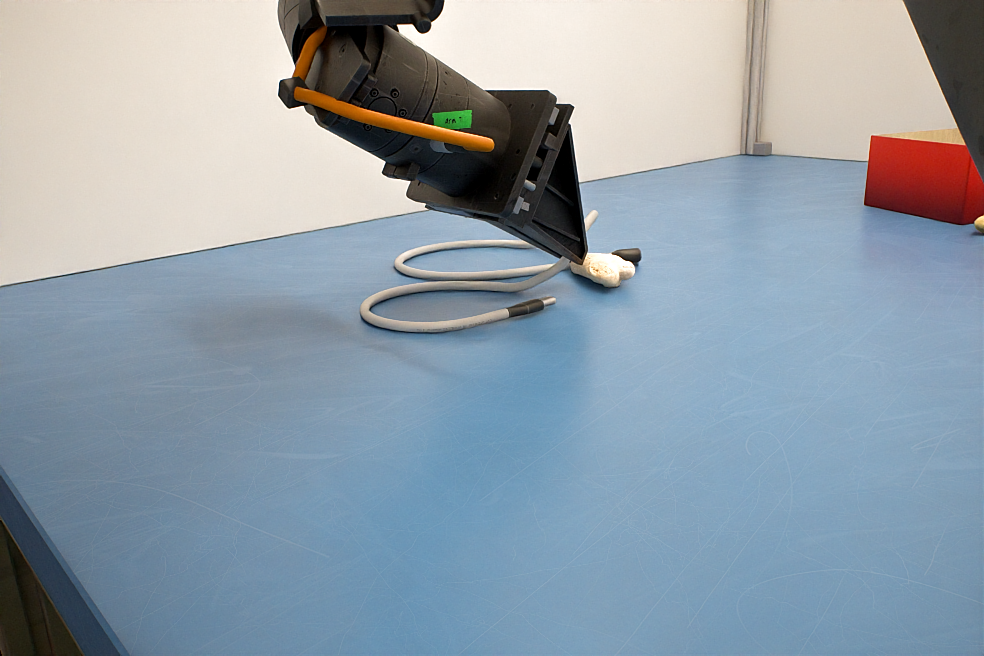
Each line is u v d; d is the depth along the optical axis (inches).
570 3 36.39
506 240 26.81
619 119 40.04
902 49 40.11
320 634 9.19
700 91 43.65
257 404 15.37
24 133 23.84
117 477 12.84
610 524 11.11
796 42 44.00
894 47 40.36
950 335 17.65
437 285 22.16
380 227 30.74
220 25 26.79
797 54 44.11
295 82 16.40
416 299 21.58
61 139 24.49
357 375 16.60
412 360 17.30
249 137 28.22
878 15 40.58
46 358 18.19
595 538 10.81
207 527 11.38
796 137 45.23
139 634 9.30
